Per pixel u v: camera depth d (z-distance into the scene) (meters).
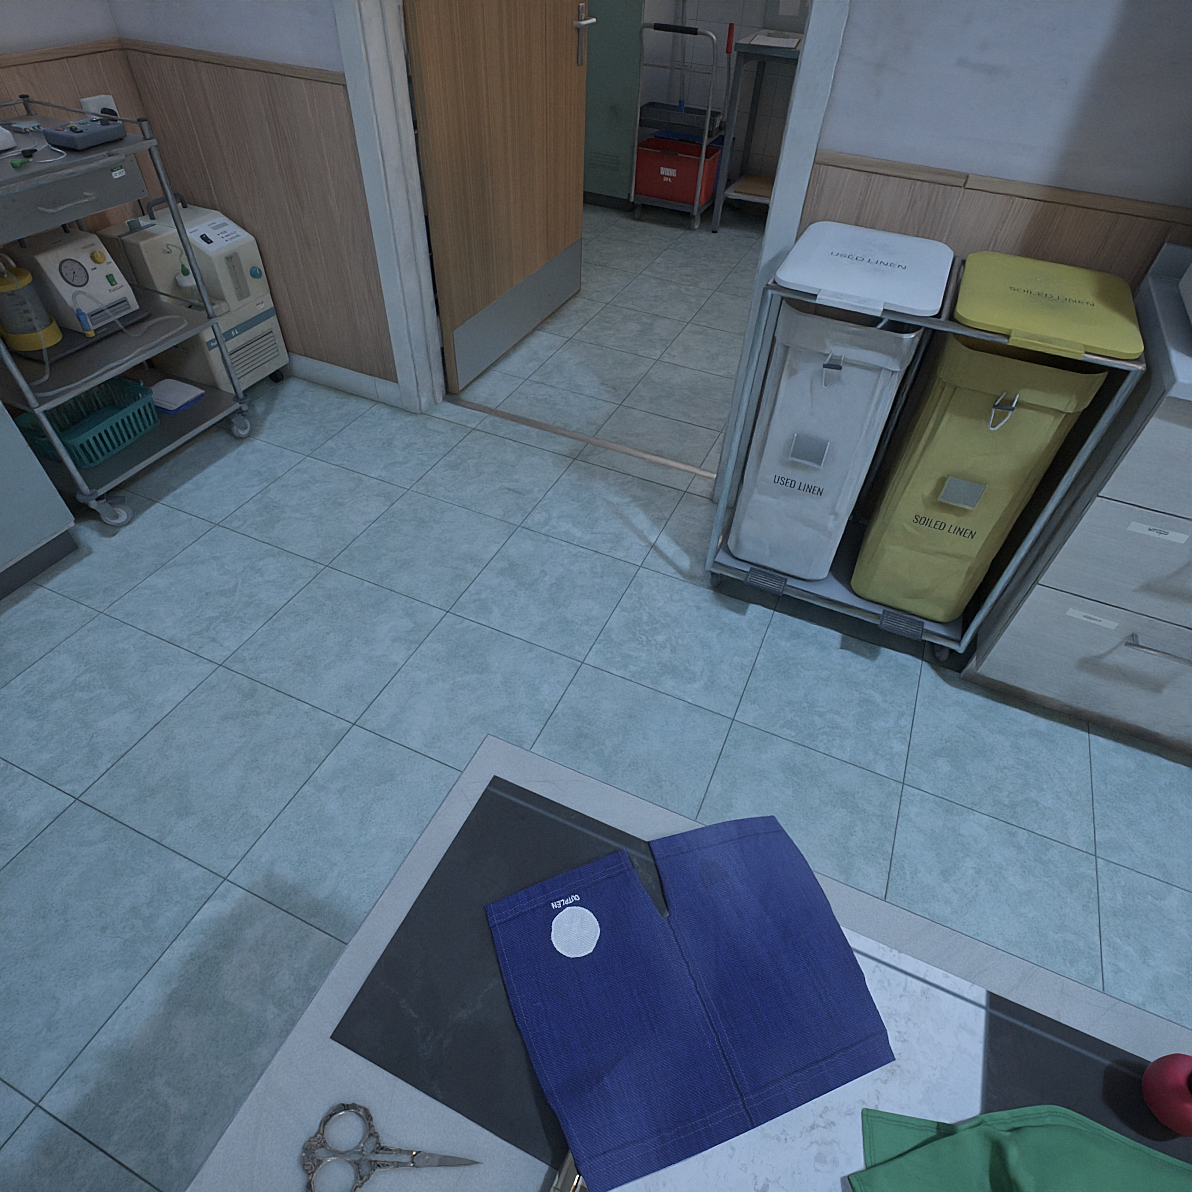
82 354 1.935
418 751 1.602
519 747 0.745
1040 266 1.433
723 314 3.280
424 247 2.279
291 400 2.601
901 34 1.385
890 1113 0.534
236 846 1.431
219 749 1.583
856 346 1.423
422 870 0.649
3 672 1.701
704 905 0.634
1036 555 1.549
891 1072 0.554
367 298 2.330
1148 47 1.263
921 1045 0.568
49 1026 1.200
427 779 1.554
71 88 2.012
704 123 3.670
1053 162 1.416
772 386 1.567
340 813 1.490
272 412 2.540
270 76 1.966
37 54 1.913
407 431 2.493
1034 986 0.604
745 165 4.147
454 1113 0.524
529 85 2.445
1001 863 1.479
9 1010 1.214
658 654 1.833
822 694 1.767
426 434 2.486
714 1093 0.536
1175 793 1.615
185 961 1.279
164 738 1.596
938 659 1.841
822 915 0.633
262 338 2.485
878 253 1.443
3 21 1.834
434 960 0.595
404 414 2.569
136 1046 1.186
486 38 2.158
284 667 1.750
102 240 2.160
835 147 1.548
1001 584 1.589
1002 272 1.401
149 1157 1.087
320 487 2.252
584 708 1.705
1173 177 1.359
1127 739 1.713
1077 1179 0.492
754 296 1.811
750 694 1.757
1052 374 1.311
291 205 2.215
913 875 1.453
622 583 2.010
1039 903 1.424
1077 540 1.390
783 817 1.530
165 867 1.395
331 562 2.016
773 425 1.614
